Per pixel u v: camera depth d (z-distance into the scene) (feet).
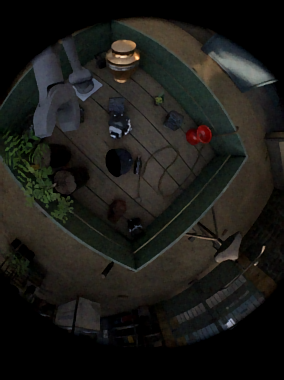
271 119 4.934
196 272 6.554
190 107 1.795
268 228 5.369
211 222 5.394
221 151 2.104
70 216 1.518
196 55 3.123
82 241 1.341
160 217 2.330
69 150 1.784
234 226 6.076
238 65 2.553
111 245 1.763
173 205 2.305
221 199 5.160
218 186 1.702
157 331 4.360
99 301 5.794
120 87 1.671
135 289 5.825
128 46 0.808
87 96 1.575
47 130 0.560
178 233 1.664
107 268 1.385
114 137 1.584
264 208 6.639
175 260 5.613
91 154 1.887
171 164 2.179
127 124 1.530
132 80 1.667
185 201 2.110
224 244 1.459
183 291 6.637
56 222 1.211
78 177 1.441
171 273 5.927
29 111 1.255
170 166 2.184
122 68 1.137
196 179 2.331
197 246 5.663
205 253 6.056
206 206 1.629
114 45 0.775
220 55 2.682
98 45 1.062
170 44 2.813
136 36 0.841
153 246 1.828
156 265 5.428
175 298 6.506
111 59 0.982
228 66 3.031
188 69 1.064
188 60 3.200
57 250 4.155
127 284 5.518
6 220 3.197
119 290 5.609
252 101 4.247
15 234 3.474
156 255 1.629
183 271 6.126
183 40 2.748
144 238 2.175
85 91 1.504
